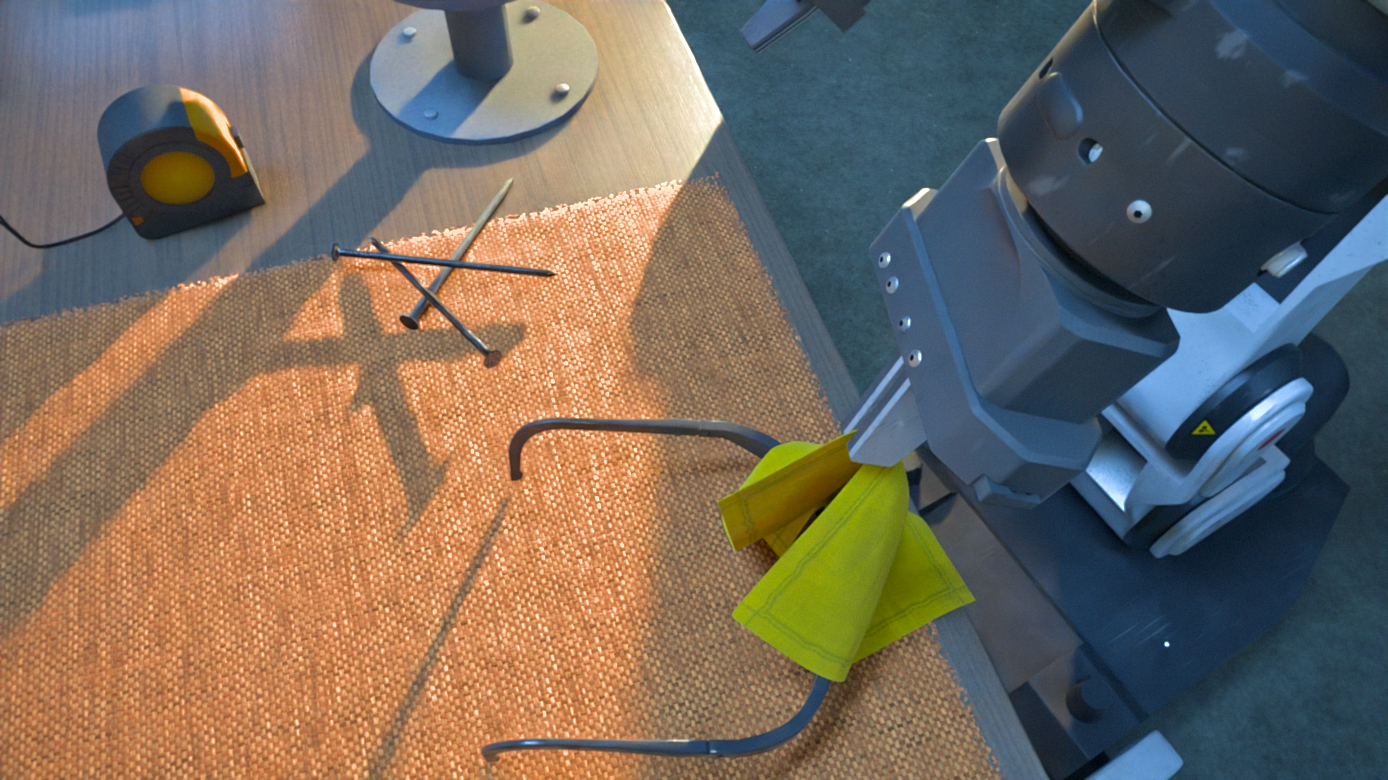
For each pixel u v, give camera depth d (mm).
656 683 492
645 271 640
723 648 503
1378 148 232
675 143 709
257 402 576
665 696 489
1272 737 1343
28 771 460
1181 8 234
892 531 431
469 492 548
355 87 733
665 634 507
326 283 627
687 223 665
